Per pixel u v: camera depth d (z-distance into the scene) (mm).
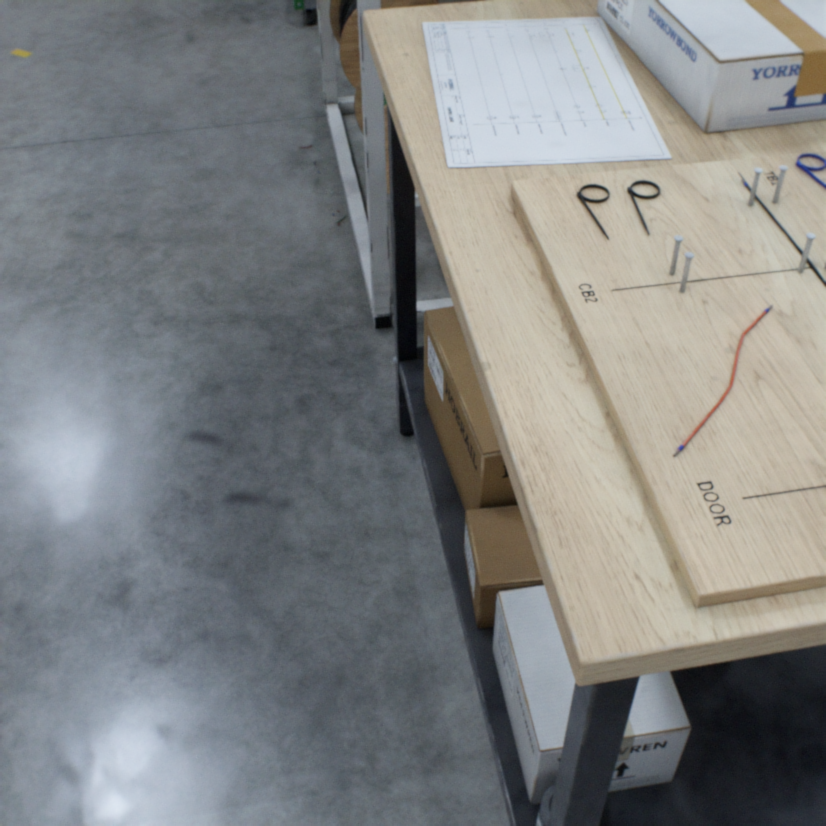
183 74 3436
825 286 1042
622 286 1046
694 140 1295
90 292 2564
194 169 2986
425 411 1922
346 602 1878
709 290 1040
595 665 755
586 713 874
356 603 1876
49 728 1697
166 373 2339
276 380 2317
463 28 1542
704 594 771
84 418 2235
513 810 1364
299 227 2759
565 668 1350
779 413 909
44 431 2208
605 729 893
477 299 1062
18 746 1674
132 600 1885
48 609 1872
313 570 1931
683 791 1379
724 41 1277
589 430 922
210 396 2281
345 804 1599
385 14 1587
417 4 2672
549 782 1329
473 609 1599
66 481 2101
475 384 1649
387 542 1978
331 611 1864
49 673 1774
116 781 1629
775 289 1040
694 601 782
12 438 2193
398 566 1936
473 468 1617
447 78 1423
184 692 1746
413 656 1793
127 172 2980
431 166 1254
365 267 2556
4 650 1808
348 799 1605
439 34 1527
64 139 3129
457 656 1792
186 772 1640
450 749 1665
